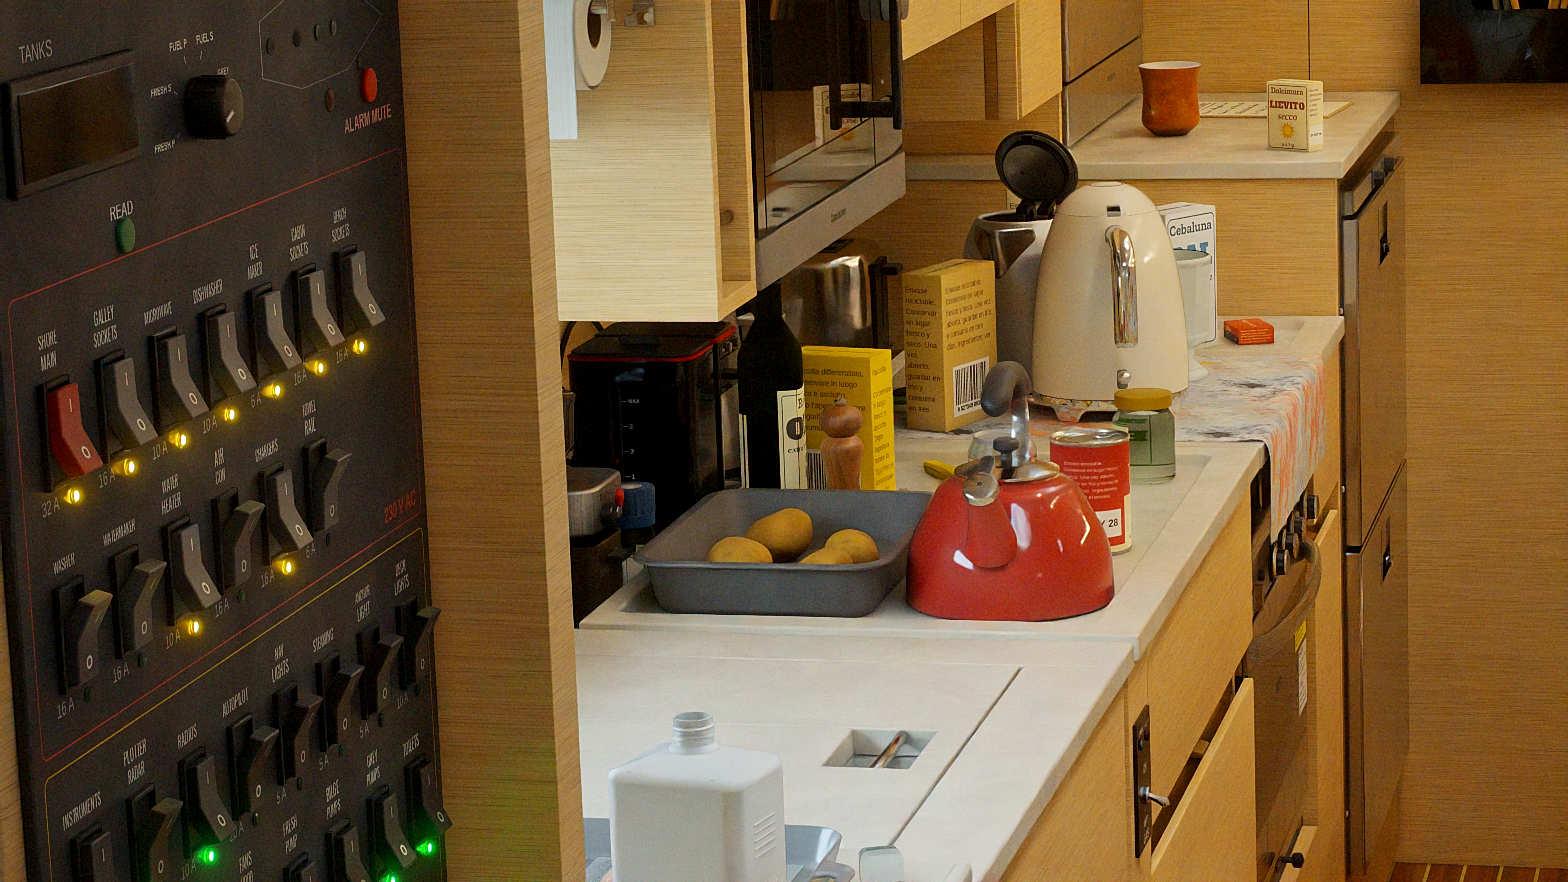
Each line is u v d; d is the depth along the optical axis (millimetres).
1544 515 5711
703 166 3494
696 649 3493
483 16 1961
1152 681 3627
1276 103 5066
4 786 1548
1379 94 5610
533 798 2037
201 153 1713
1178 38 5700
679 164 3499
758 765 2481
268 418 1791
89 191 1602
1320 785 4897
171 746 1689
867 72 4053
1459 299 5679
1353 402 5071
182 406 1666
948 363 4365
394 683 1955
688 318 3525
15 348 1538
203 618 1721
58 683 1579
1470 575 5753
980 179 5073
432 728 2010
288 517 1791
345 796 1891
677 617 3608
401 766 1966
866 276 4987
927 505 3678
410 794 1972
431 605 2006
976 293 4402
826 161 3889
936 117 4862
